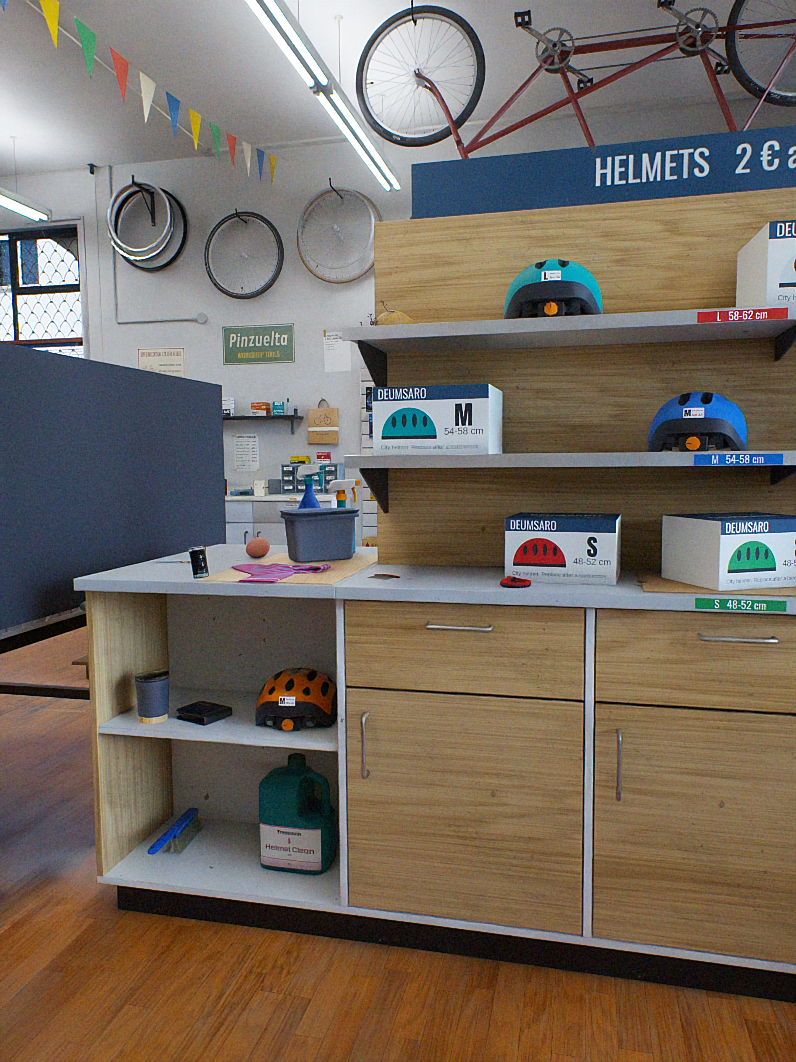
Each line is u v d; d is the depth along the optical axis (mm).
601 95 5170
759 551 1666
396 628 1793
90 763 3074
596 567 1769
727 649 1634
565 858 1750
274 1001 1718
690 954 1706
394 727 1815
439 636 1772
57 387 2143
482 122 5521
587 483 2003
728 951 1687
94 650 1981
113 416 2391
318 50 4569
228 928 1985
